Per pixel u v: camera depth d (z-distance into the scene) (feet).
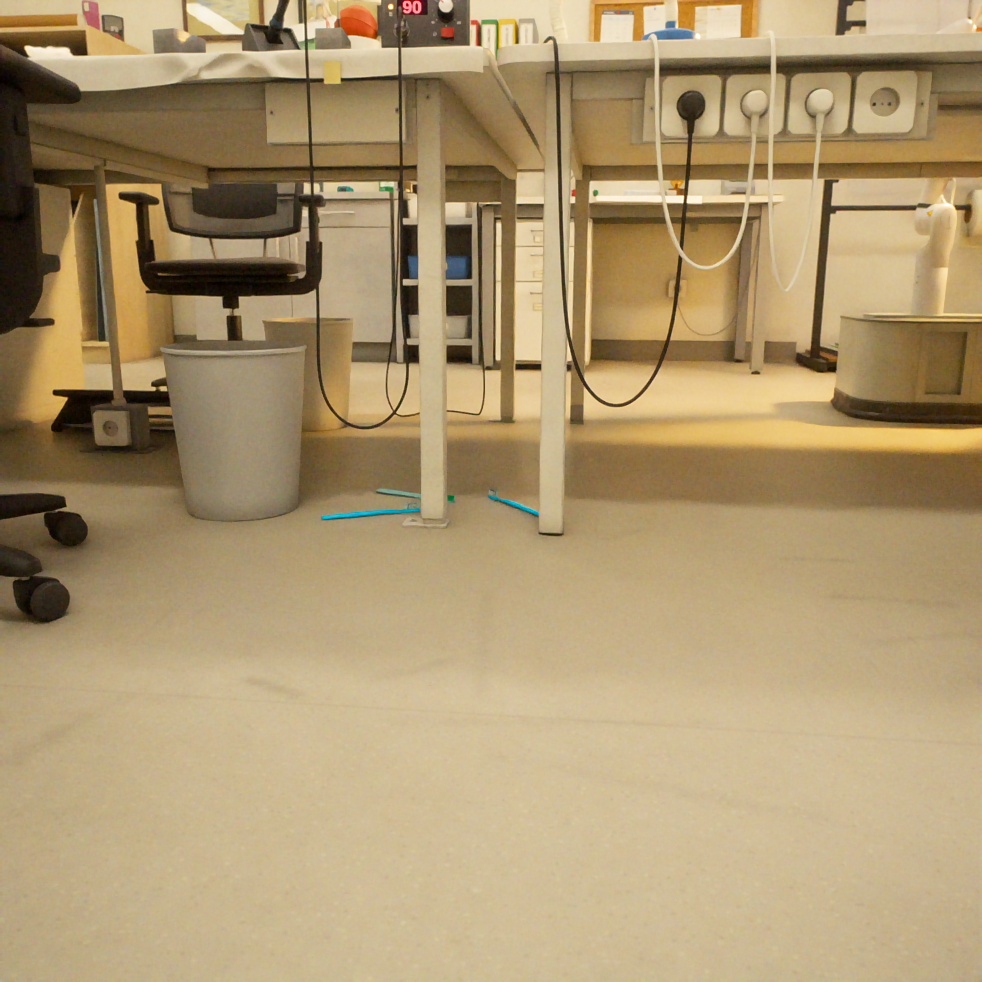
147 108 5.025
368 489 6.278
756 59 4.371
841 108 4.404
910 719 3.055
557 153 4.481
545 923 2.090
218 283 10.269
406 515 5.607
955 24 8.267
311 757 2.803
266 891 2.195
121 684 3.295
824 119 4.423
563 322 4.916
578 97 4.666
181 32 4.751
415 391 11.493
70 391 8.270
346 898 2.172
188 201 10.921
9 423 8.574
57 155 6.570
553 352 4.956
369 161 8.413
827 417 9.511
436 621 3.901
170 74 4.683
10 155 3.643
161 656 3.537
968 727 3.002
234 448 5.330
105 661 3.489
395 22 4.605
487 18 14.983
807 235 4.507
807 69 4.509
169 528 5.305
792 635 3.763
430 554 4.831
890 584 4.387
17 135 3.693
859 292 15.183
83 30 13.811
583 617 3.952
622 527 5.358
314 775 2.703
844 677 3.372
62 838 2.398
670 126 4.515
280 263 9.877
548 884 2.224
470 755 2.818
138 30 15.704
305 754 2.820
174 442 7.990
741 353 15.334
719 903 2.159
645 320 15.702
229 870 2.272
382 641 3.688
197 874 2.256
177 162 8.360
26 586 3.829
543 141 7.104
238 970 1.946
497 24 14.125
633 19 14.683
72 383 9.564
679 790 2.630
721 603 4.126
